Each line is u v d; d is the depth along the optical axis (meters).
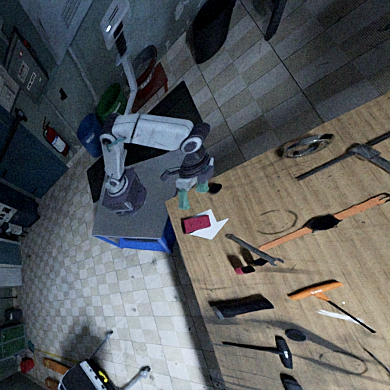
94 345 1.991
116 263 1.790
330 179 0.423
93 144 1.842
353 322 0.394
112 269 1.827
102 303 1.919
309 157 0.448
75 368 1.350
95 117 1.654
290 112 0.935
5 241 3.479
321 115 0.859
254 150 1.036
